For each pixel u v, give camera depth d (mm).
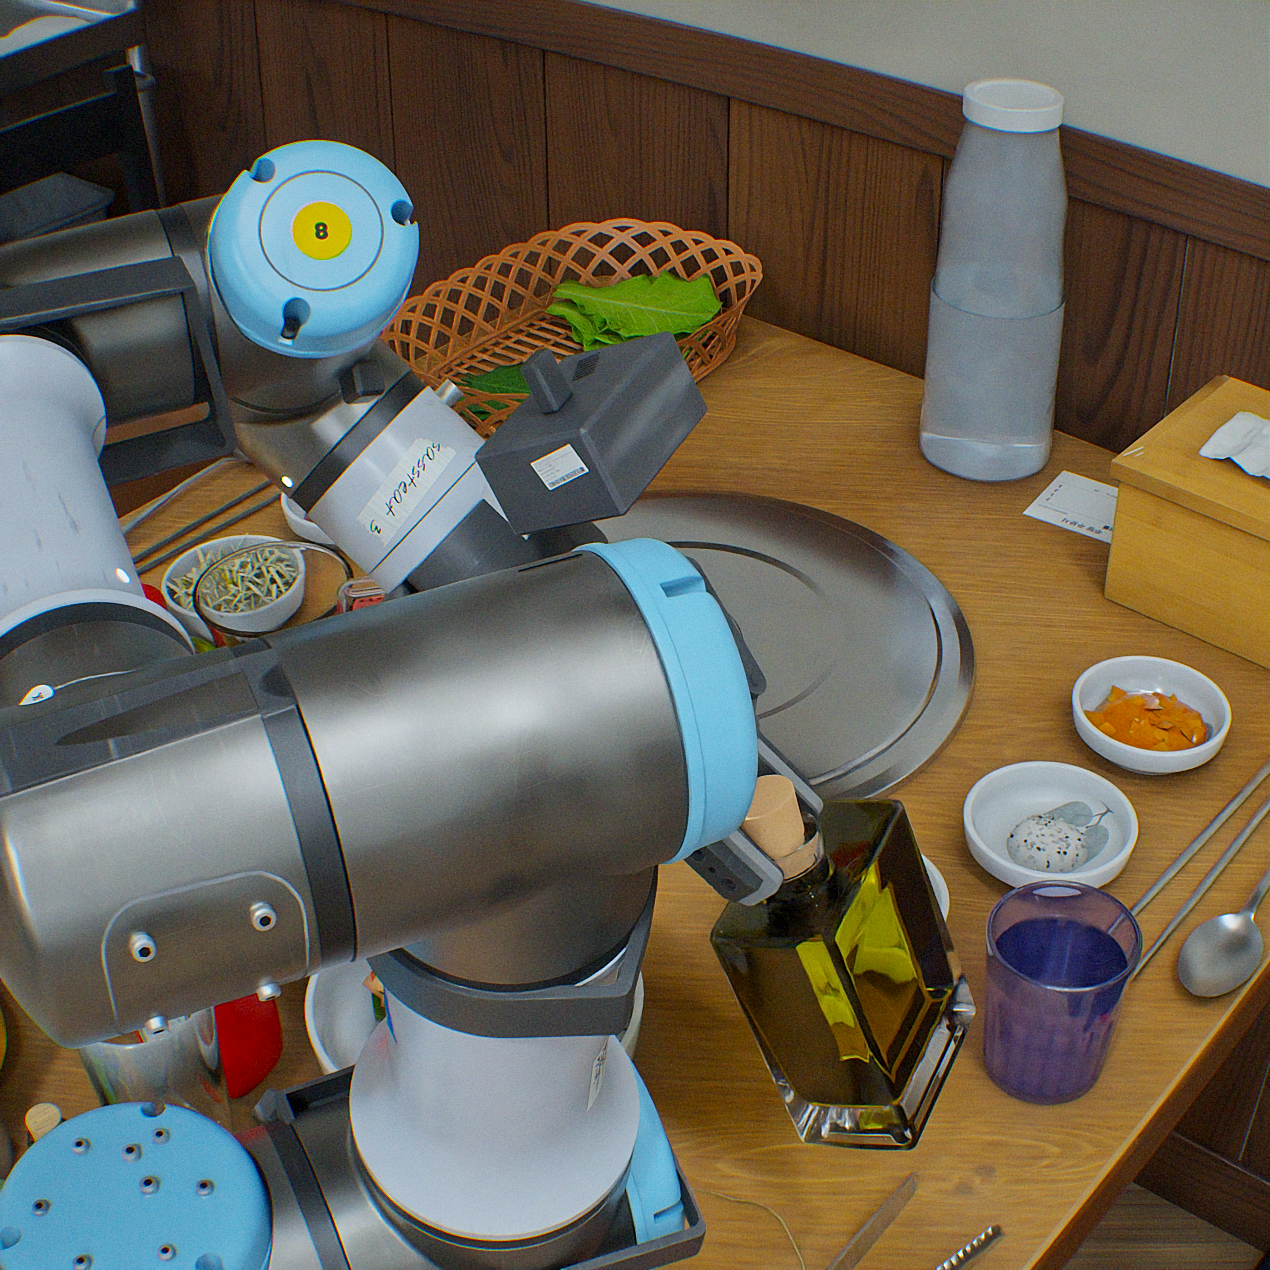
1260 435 1101
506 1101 506
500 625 407
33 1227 535
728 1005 901
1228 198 1186
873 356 1455
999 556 1213
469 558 636
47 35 1747
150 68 1805
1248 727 1076
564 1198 550
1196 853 990
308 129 1754
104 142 1677
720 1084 861
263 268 522
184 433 566
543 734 400
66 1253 528
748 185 1449
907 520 1245
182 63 1832
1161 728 1049
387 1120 548
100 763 370
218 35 1773
